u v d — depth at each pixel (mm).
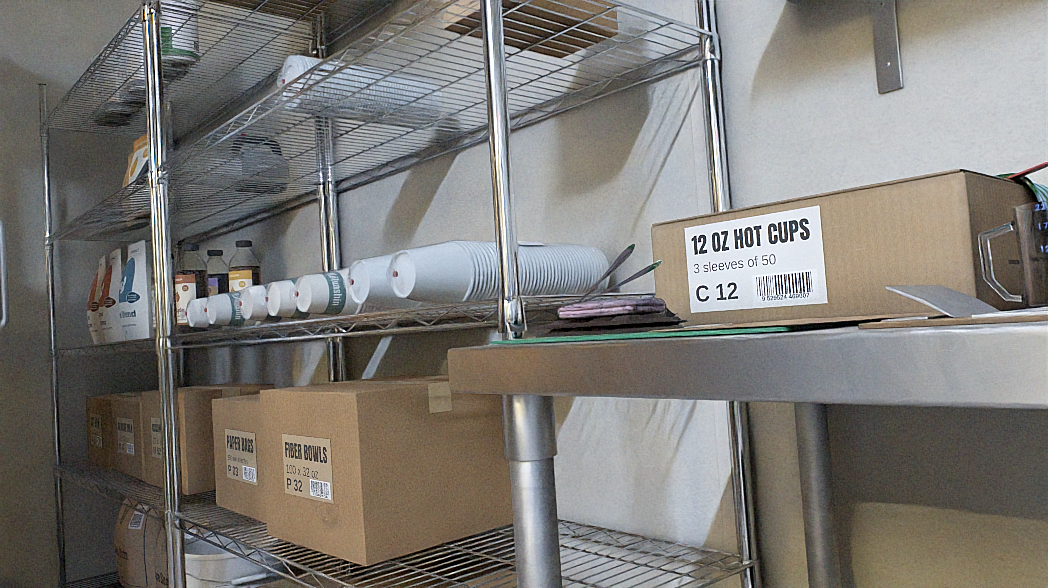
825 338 438
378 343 1925
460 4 1048
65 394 2763
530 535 677
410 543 1280
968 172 649
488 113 879
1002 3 894
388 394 1273
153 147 1799
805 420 1006
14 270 2692
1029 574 885
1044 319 388
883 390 414
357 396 1233
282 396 1410
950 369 389
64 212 2806
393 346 1874
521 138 1515
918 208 659
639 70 1293
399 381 1458
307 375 2215
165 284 1748
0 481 2618
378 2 1880
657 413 1279
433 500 1317
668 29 1247
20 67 2751
